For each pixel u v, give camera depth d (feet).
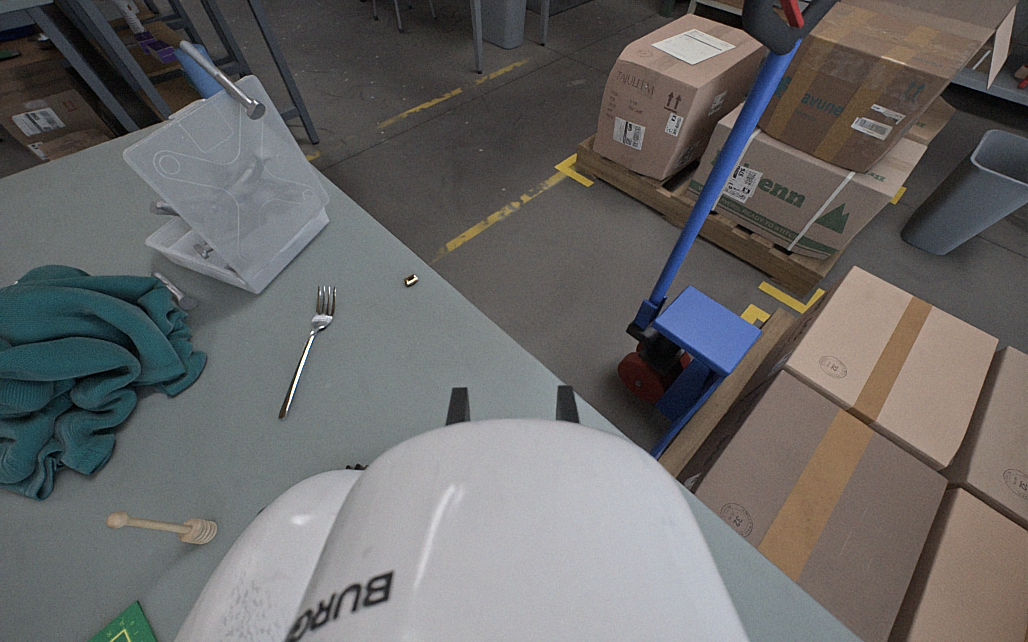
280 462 1.390
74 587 1.181
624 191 6.249
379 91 8.030
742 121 2.181
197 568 1.212
